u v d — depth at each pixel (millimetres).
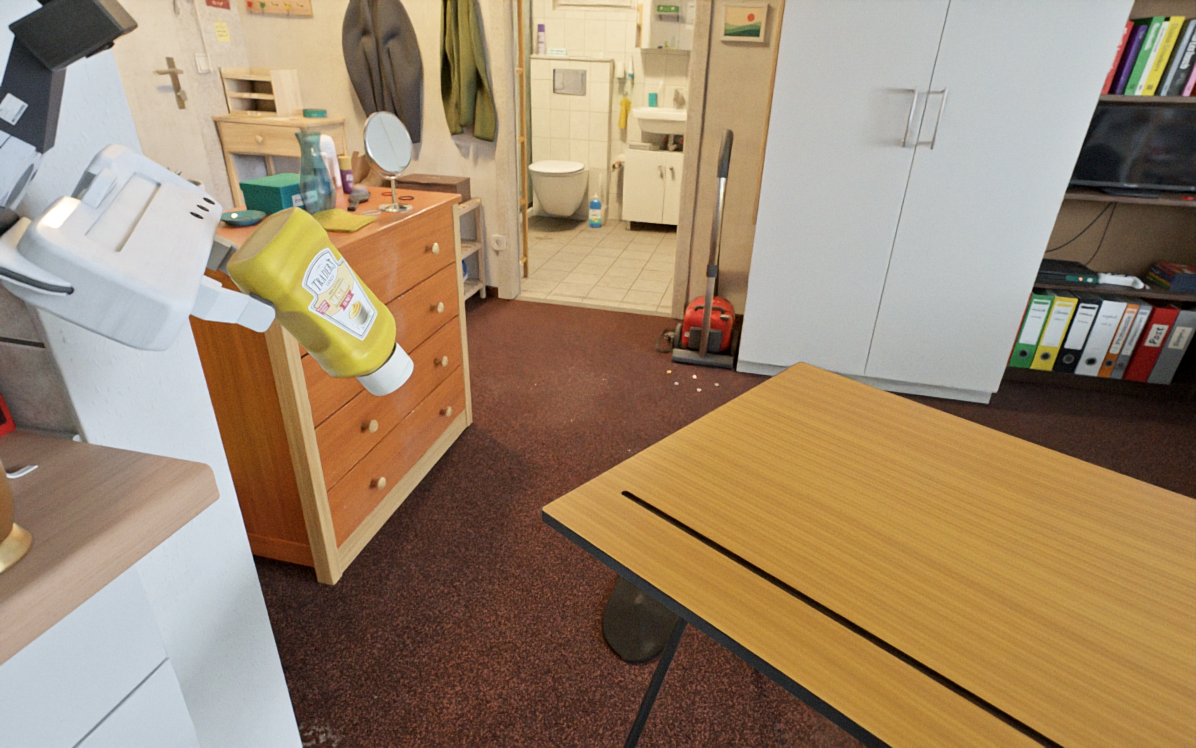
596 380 2685
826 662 581
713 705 1364
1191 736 534
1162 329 2586
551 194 4638
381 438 1758
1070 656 598
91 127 537
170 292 348
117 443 595
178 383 649
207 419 691
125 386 595
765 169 2395
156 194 440
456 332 2128
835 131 2290
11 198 387
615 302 3519
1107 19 2001
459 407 2231
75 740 477
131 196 420
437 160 3273
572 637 1509
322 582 1628
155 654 532
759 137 2899
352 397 1612
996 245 2331
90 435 570
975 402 2636
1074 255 2803
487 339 3015
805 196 2404
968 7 2059
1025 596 663
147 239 381
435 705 1341
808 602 651
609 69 4662
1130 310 2581
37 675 444
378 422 1733
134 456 544
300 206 1725
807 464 863
